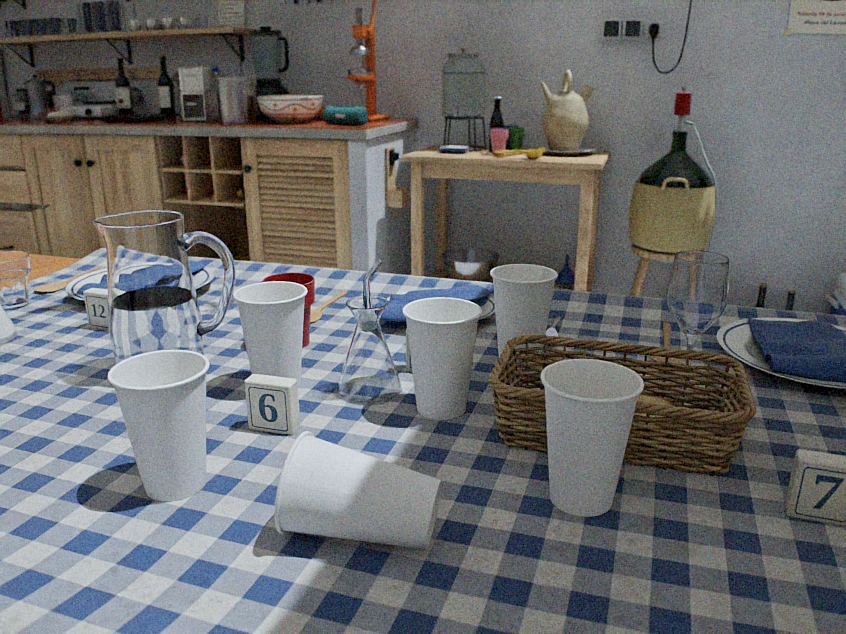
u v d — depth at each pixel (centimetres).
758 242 298.9
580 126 282.2
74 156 324.9
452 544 60.2
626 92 296.6
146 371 68.0
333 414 83.0
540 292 91.7
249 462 72.8
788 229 293.4
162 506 65.2
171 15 350.5
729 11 274.7
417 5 311.9
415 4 312.0
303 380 92.0
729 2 273.7
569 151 287.7
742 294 307.8
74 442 76.4
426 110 325.9
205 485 68.6
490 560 58.1
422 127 329.0
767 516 63.4
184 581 55.4
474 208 333.7
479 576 56.3
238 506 65.3
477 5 304.0
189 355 68.3
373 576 56.3
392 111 331.1
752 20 273.1
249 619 51.3
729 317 111.8
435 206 339.4
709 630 50.3
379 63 325.7
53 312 117.8
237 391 88.8
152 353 68.0
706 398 80.7
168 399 61.7
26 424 80.2
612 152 306.2
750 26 274.0
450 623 51.4
